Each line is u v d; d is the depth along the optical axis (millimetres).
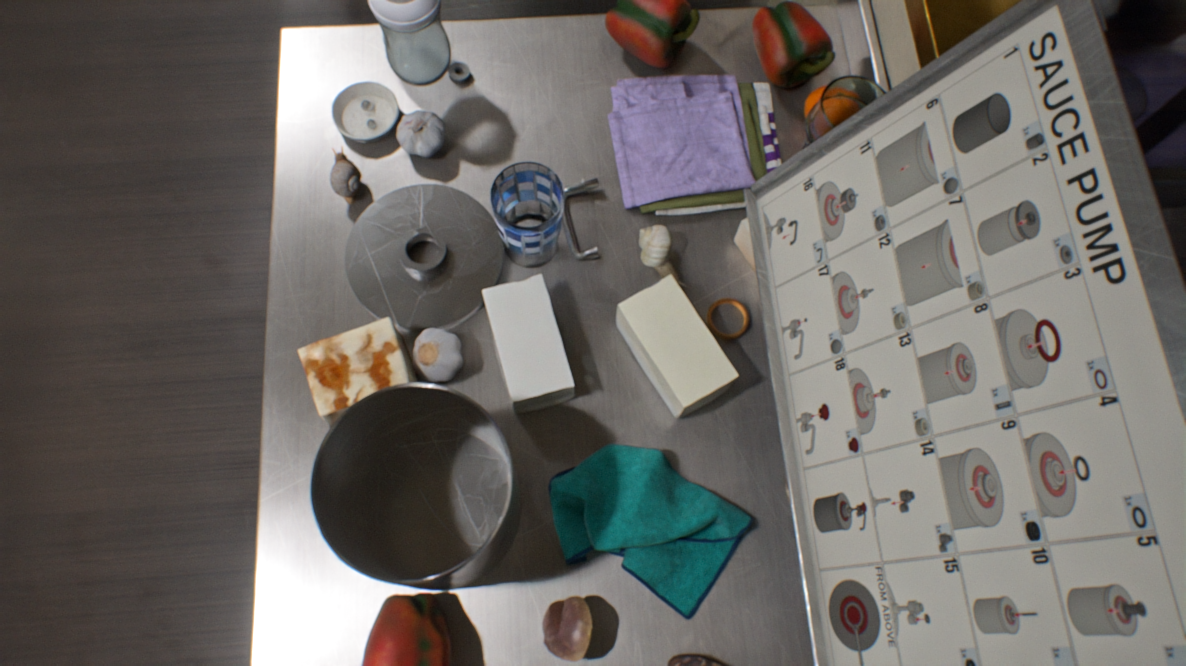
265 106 1923
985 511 571
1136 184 509
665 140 928
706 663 757
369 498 804
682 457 829
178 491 1642
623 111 947
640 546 777
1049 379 542
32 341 1730
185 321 1754
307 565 787
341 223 899
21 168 1855
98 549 1603
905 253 650
